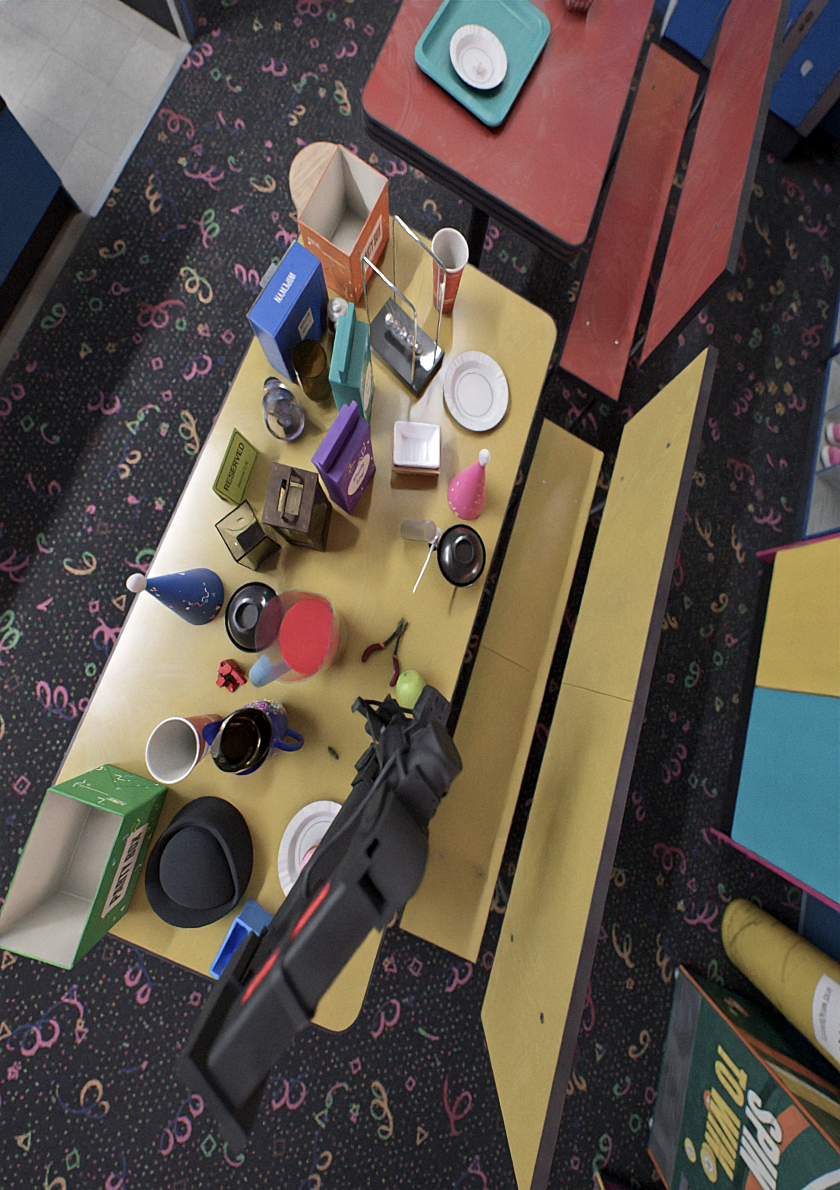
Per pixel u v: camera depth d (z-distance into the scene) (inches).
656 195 50.56
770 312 74.38
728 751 61.51
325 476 22.61
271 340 24.37
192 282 57.66
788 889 60.15
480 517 29.07
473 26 33.94
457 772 13.90
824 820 45.60
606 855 22.63
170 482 53.64
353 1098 47.88
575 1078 52.06
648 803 58.42
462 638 27.71
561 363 45.14
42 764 47.25
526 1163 20.76
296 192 42.75
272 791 24.59
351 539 27.37
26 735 47.37
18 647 48.40
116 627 50.36
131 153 58.69
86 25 60.18
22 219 49.74
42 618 49.20
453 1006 50.88
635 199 49.93
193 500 26.07
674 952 56.21
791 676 54.55
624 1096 52.72
